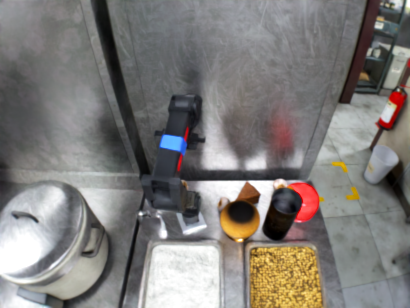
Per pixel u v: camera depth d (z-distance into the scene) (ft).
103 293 2.270
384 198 6.163
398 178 6.132
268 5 1.852
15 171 3.228
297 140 2.946
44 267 1.676
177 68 2.314
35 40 1.871
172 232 2.775
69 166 3.173
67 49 1.966
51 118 2.555
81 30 1.847
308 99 2.514
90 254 1.973
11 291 2.111
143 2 1.852
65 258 1.809
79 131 2.696
